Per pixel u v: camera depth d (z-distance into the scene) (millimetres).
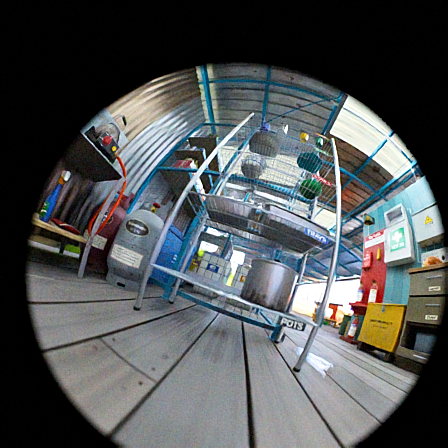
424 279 393
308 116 882
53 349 66
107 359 156
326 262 6017
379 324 806
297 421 156
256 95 761
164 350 302
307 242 580
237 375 311
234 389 247
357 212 2356
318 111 735
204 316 788
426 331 334
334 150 538
